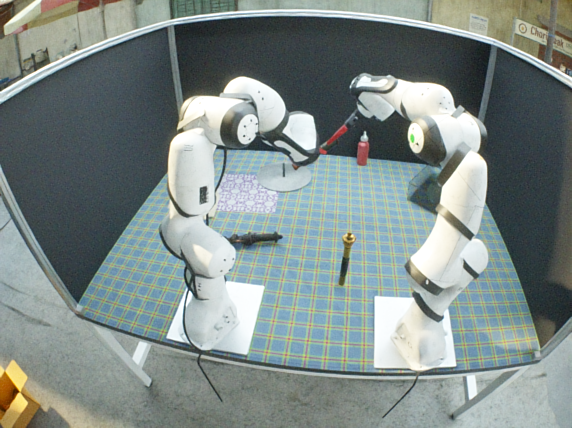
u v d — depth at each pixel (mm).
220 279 903
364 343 958
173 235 804
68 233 1004
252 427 1361
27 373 1394
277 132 867
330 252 1285
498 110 1349
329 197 1573
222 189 1640
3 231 2524
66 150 952
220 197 1586
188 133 685
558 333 711
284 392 1527
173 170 689
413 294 854
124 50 1179
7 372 1174
